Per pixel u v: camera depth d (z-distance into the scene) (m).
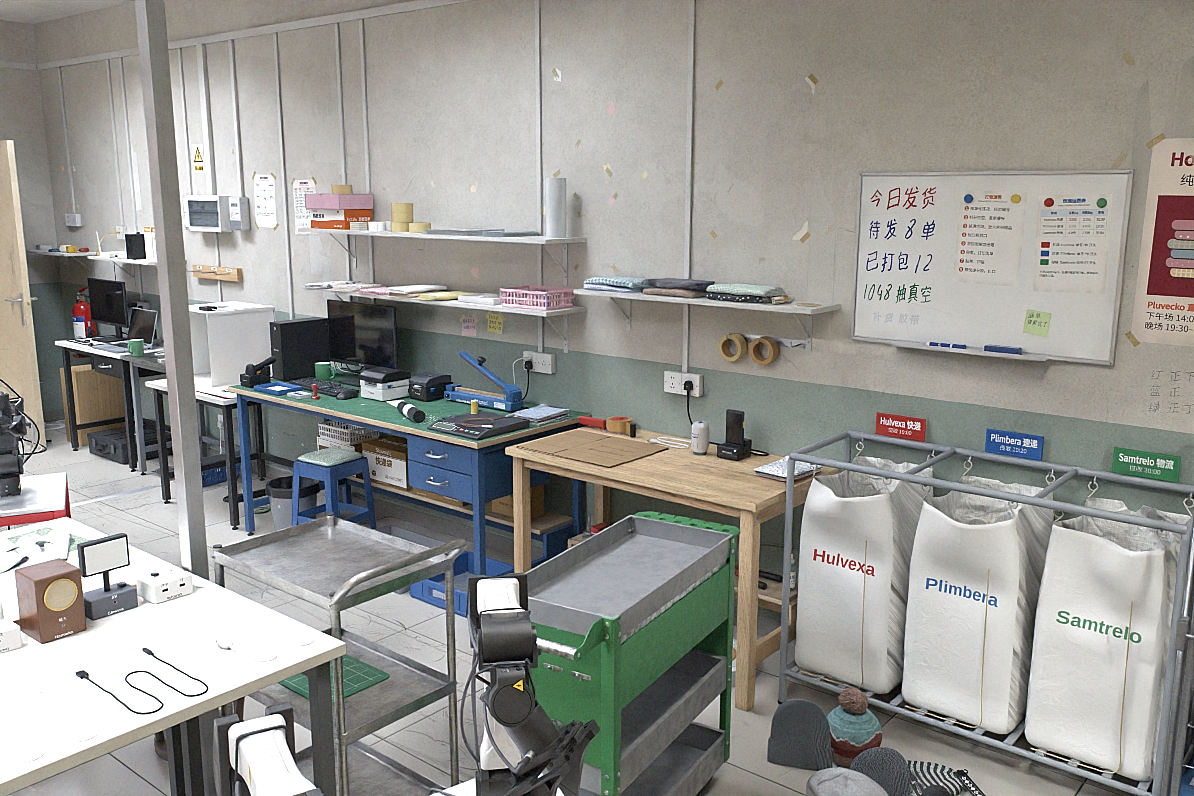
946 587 3.166
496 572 4.629
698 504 3.528
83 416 7.083
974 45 3.263
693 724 3.135
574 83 4.322
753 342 3.886
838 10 3.533
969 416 3.450
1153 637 2.791
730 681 3.037
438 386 4.808
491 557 4.974
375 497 5.651
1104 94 3.047
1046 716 3.013
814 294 3.751
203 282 6.470
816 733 3.137
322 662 2.252
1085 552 2.888
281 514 5.191
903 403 3.593
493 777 1.663
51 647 2.273
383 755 2.971
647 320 4.261
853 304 3.641
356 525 2.889
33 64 7.431
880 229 3.539
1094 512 2.801
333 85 5.350
